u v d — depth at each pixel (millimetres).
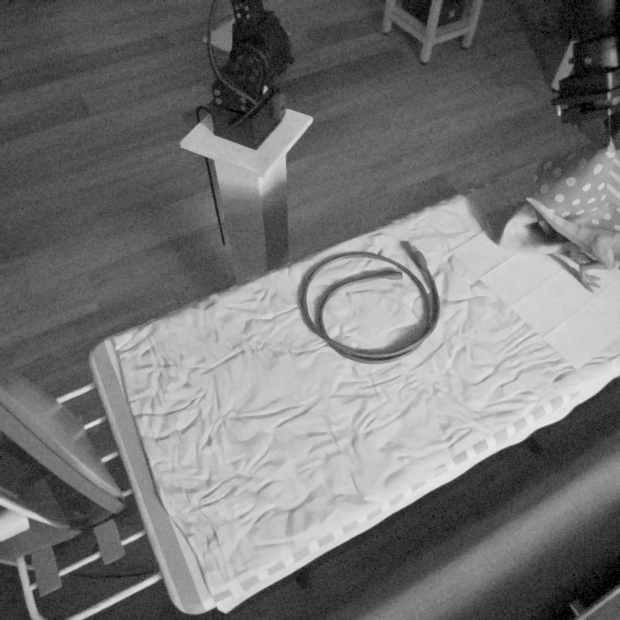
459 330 655
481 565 597
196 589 493
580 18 523
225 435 578
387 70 2498
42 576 506
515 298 682
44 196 2018
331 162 2132
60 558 1307
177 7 2822
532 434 1501
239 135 855
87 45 2612
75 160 2132
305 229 1930
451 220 758
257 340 645
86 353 1638
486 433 581
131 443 573
